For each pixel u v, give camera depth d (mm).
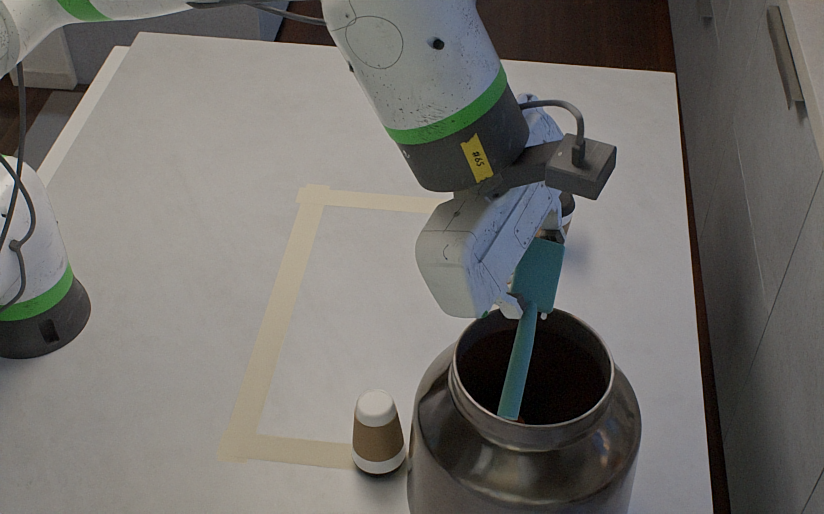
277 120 1754
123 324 1418
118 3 928
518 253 855
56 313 1363
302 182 1638
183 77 1844
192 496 1223
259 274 1489
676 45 3133
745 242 2065
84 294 1426
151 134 1724
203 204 1598
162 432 1289
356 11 707
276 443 1277
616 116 1769
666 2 3590
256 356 1378
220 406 1318
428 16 714
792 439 1648
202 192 1619
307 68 1867
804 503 1561
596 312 1440
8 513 1205
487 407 1207
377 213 1586
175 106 1781
